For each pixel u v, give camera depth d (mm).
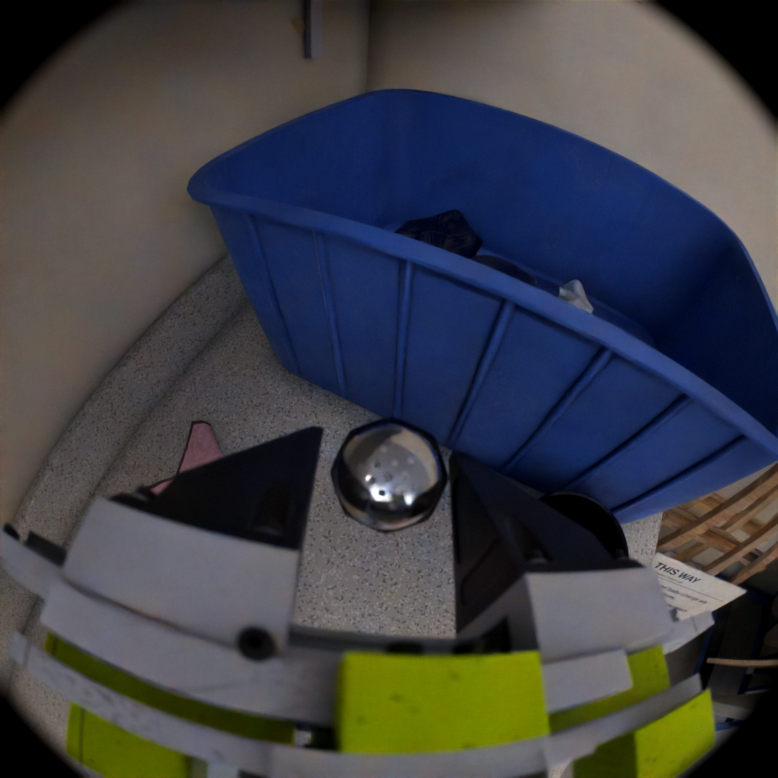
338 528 347
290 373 436
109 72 149
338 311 282
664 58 209
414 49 390
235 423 400
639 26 187
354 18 338
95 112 168
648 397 189
